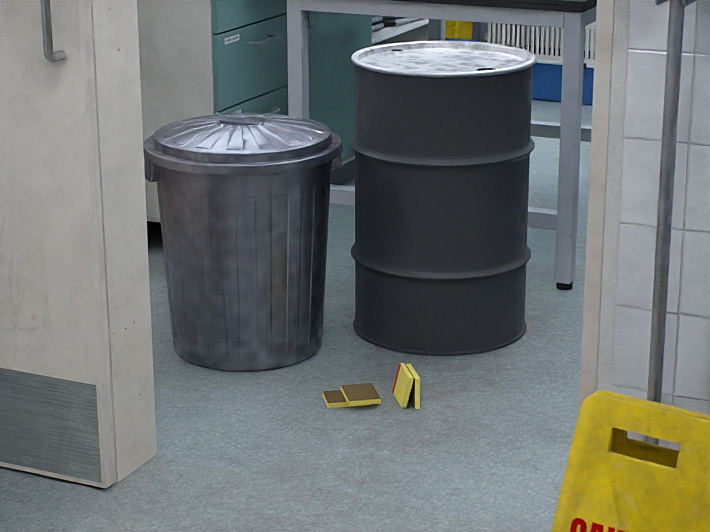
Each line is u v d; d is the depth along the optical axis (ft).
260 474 11.150
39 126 10.259
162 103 15.672
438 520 10.464
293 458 11.404
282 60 16.512
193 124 13.007
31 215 10.489
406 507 10.648
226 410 12.254
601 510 7.239
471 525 10.394
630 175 8.824
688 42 8.481
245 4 15.638
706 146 8.597
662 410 7.086
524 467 11.246
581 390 9.332
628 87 8.689
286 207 12.622
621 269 9.001
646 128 8.711
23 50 10.145
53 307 10.627
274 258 12.723
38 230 10.499
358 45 18.195
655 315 8.309
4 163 10.463
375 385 12.736
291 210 12.651
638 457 7.369
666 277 8.242
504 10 14.494
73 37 9.955
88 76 10.061
